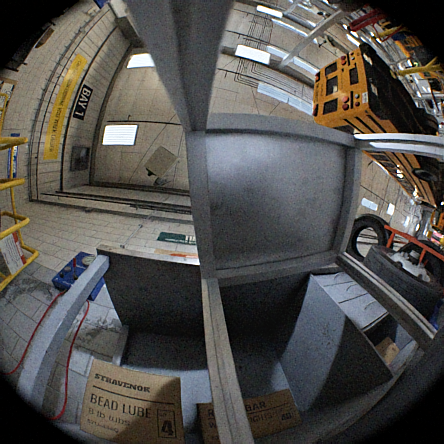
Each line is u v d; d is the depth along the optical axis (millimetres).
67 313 230
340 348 368
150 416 121
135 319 694
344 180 368
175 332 774
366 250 3290
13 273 440
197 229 321
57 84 1198
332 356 379
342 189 378
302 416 193
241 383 524
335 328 445
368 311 435
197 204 302
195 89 96
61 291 748
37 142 1646
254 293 706
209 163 311
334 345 404
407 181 3524
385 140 198
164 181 5242
